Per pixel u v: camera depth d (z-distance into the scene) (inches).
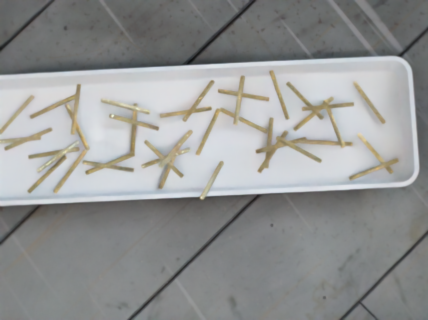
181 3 40.83
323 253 39.69
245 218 39.84
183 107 40.15
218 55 40.58
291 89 39.99
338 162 39.82
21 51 40.61
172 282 39.56
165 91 40.23
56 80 39.86
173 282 39.56
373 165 39.78
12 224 39.82
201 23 40.73
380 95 40.09
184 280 39.57
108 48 40.62
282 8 40.80
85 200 38.91
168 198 39.94
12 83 39.92
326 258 39.66
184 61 40.56
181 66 39.45
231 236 39.76
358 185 38.83
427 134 40.22
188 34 40.68
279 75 40.22
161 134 40.04
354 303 39.49
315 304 39.46
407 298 39.50
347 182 39.57
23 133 40.12
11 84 40.00
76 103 39.86
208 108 39.94
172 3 40.83
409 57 40.57
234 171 39.83
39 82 39.95
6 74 40.51
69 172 39.74
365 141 39.57
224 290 39.52
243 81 39.92
